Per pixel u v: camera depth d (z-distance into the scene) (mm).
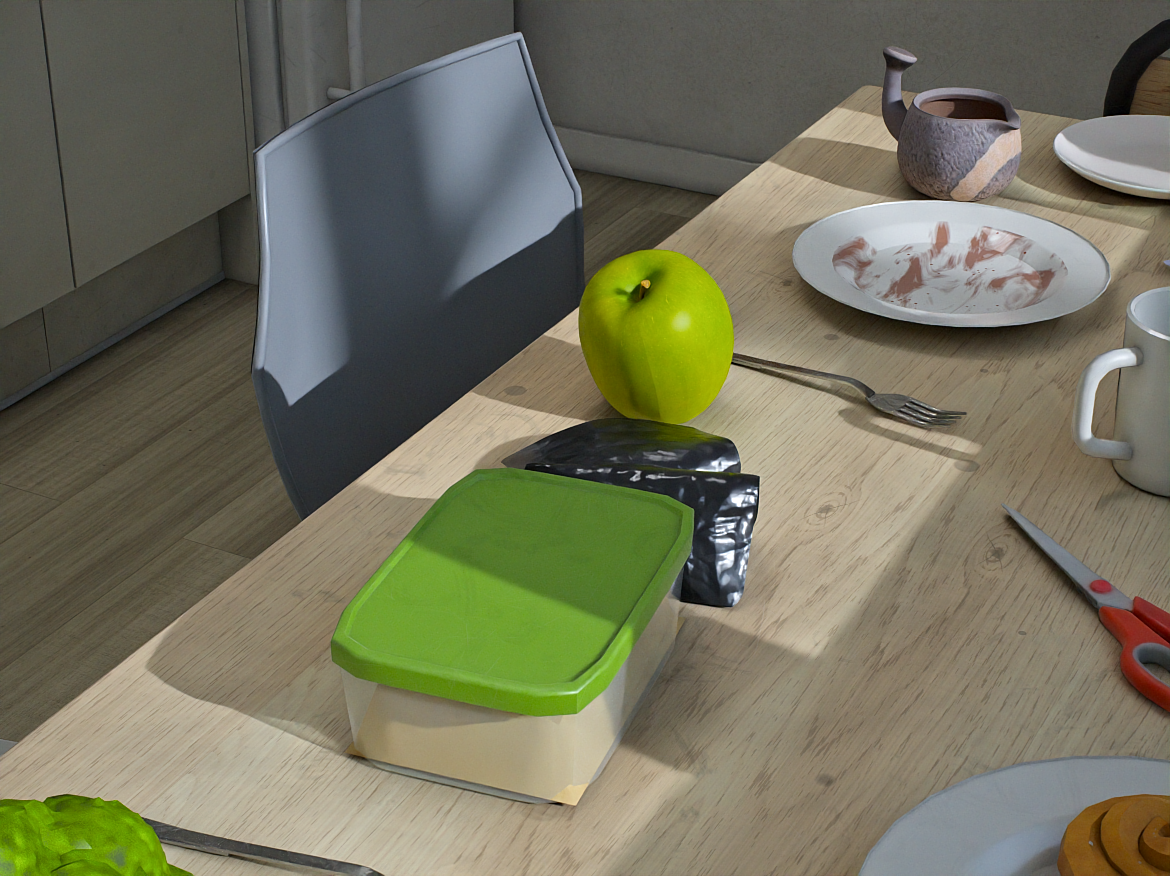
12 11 2609
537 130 1728
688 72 3489
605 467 1066
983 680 999
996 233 1452
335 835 896
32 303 2765
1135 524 1128
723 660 1014
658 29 3482
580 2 3530
